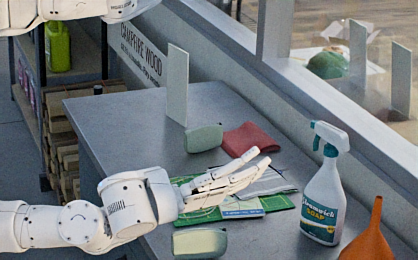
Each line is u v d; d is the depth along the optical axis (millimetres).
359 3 6929
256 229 1687
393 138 1853
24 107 4242
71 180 2910
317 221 1623
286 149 2056
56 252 3139
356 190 1872
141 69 3047
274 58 2344
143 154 1998
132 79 3572
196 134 1985
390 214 1743
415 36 6093
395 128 2220
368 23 5789
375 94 2458
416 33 6171
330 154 1564
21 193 3568
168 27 3008
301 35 5945
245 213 1728
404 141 1840
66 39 3551
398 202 1706
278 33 2311
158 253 1587
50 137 3241
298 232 1681
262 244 1633
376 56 5576
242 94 2438
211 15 2740
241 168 1915
